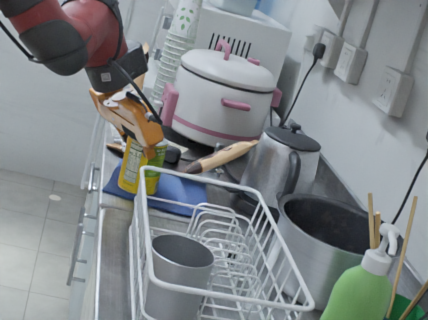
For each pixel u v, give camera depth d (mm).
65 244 2599
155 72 2080
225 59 1567
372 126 1410
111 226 1063
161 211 1176
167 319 799
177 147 1549
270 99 1609
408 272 1085
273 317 938
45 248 2519
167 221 1141
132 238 1029
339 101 1625
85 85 3021
